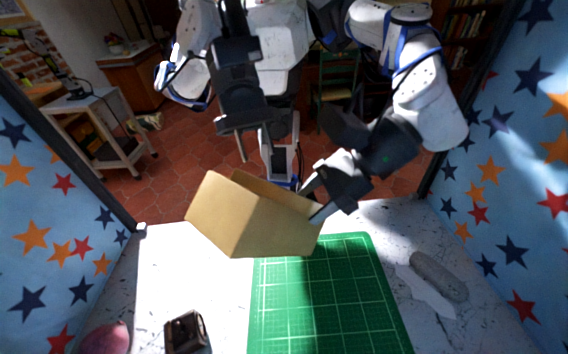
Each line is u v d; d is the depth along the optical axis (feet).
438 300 1.446
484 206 1.476
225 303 1.523
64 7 8.383
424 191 2.051
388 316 1.395
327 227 1.937
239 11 1.202
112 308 1.545
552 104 1.055
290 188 3.395
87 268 1.546
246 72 1.261
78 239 1.504
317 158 7.550
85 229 1.565
